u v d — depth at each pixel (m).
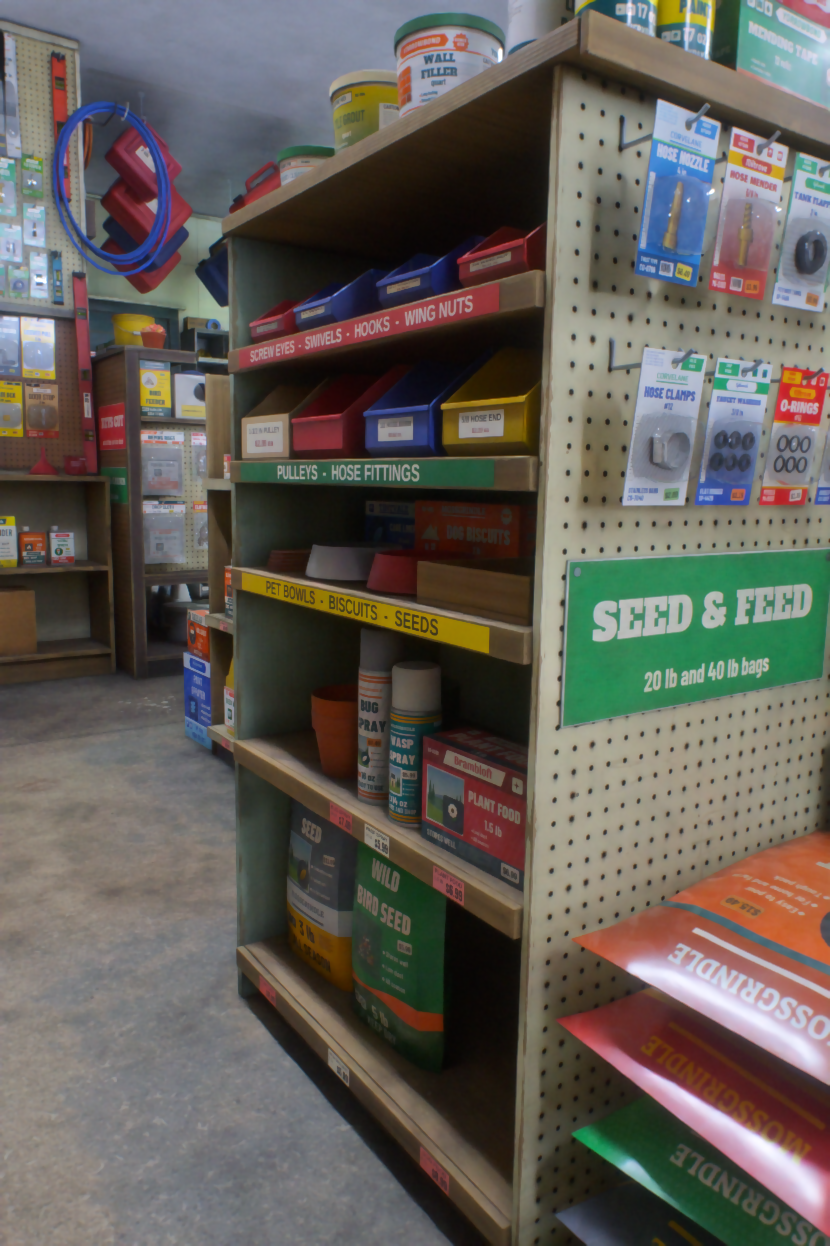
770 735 1.129
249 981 1.599
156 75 4.370
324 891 1.446
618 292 0.885
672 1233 0.881
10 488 4.148
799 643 1.132
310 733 1.567
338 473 1.165
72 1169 1.196
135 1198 1.150
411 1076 1.240
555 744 0.918
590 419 0.886
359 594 1.156
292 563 1.437
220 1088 1.360
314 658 1.587
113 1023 1.516
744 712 1.092
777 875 0.918
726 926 0.839
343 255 1.517
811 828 1.212
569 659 0.908
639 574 0.949
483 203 1.226
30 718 3.398
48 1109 1.308
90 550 4.327
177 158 5.507
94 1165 1.204
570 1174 1.022
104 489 4.066
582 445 0.884
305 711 1.591
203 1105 1.322
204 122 4.940
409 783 1.141
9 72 3.884
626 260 0.885
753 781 1.122
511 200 1.211
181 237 5.225
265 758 1.423
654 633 0.975
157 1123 1.284
